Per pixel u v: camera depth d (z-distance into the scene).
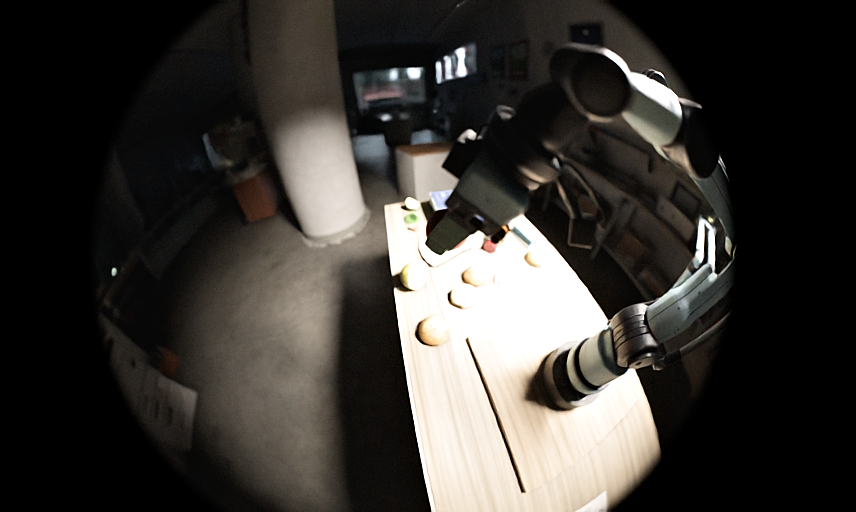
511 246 0.660
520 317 0.458
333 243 2.213
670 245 0.896
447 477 0.211
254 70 0.900
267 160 2.493
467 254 0.645
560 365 0.299
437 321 0.438
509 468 0.203
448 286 0.555
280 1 0.429
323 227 2.104
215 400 0.820
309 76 1.103
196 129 5.370
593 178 1.484
